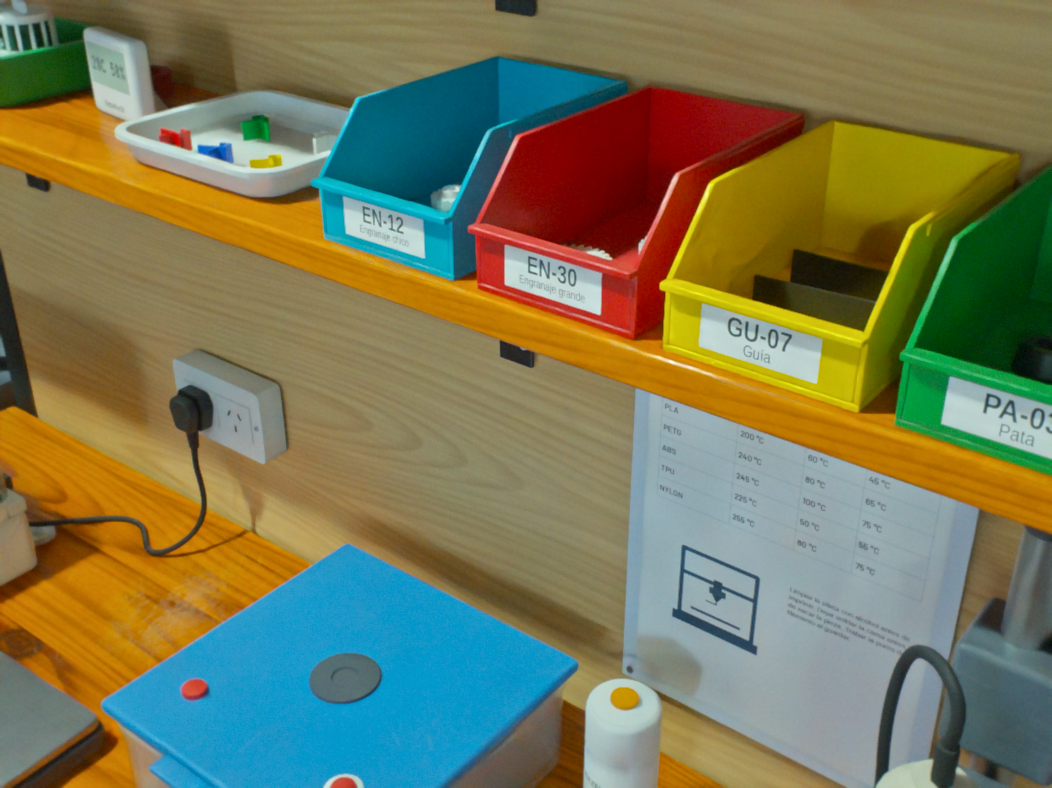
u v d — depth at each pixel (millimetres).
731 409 568
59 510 1251
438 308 666
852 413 536
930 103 640
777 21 674
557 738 972
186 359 1137
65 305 1286
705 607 868
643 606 907
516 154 640
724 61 704
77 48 964
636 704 835
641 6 724
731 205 595
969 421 503
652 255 587
